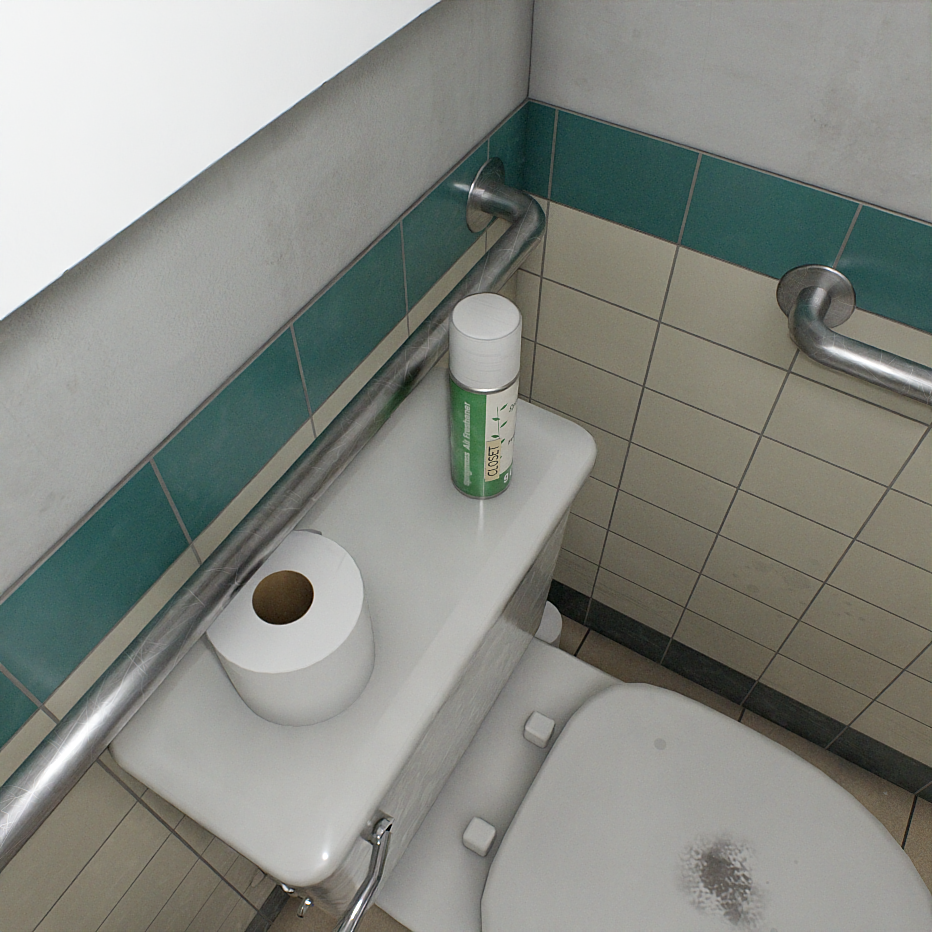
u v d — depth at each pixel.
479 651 0.764
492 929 0.829
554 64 0.804
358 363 0.759
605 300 0.975
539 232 0.798
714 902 0.839
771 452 1.003
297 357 0.666
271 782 0.606
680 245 0.869
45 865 0.645
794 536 1.084
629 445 1.131
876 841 0.877
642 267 0.914
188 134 0.212
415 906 0.881
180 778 0.609
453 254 0.838
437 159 0.738
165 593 0.639
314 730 0.630
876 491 0.958
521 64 0.804
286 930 1.240
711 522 1.152
